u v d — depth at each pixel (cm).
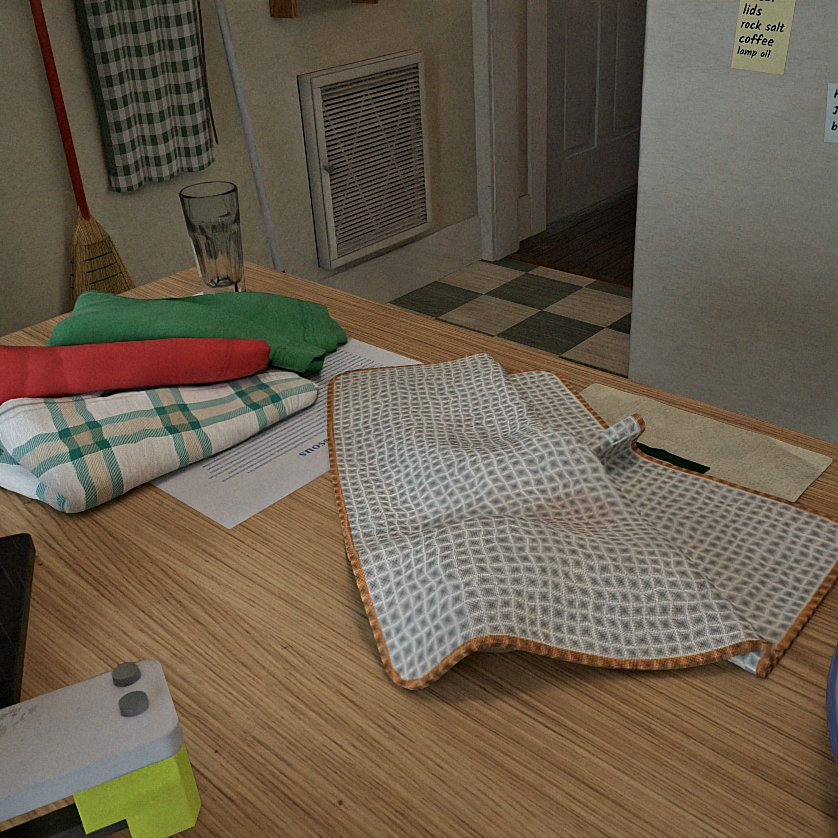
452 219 327.2
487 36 304.3
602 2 354.6
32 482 54.8
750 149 181.3
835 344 185.0
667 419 59.3
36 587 48.6
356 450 57.7
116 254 229.1
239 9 242.8
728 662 41.3
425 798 36.1
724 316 198.8
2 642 43.7
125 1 216.1
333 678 41.8
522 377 64.8
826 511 50.3
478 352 67.1
